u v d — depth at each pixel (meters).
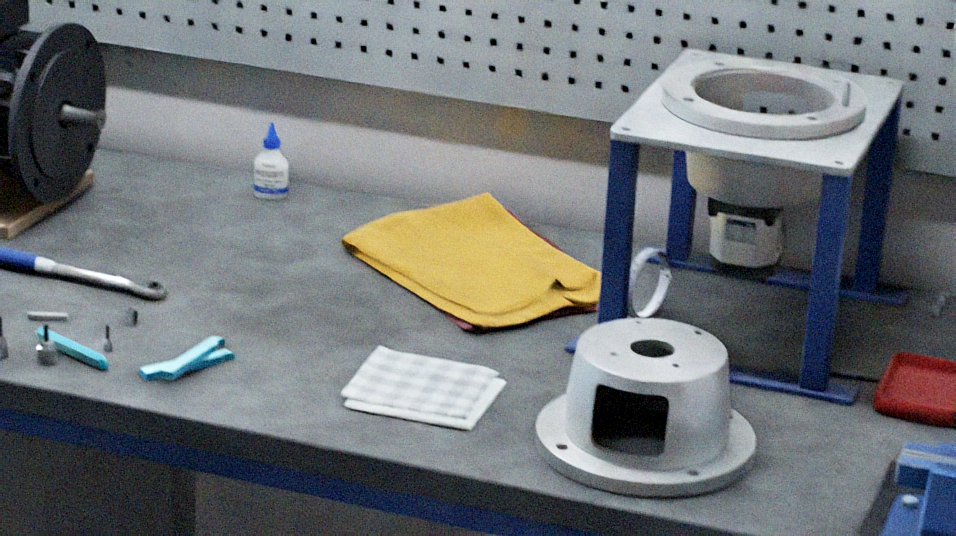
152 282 3.059
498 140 3.335
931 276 3.189
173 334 2.953
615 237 2.876
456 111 3.341
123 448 2.838
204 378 2.843
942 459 2.443
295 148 3.452
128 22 3.441
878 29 3.062
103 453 3.397
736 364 2.941
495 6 3.234
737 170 2.881
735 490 2.640
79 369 2.852
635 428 2.769
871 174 3.074
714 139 2.813
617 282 2.897
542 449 2.690
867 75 3.059
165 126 3.514
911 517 2.553
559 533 2.672
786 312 3.093
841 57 3.093
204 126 3.491
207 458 2.801
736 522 2.573
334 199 3.392
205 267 3.150
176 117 3.501
